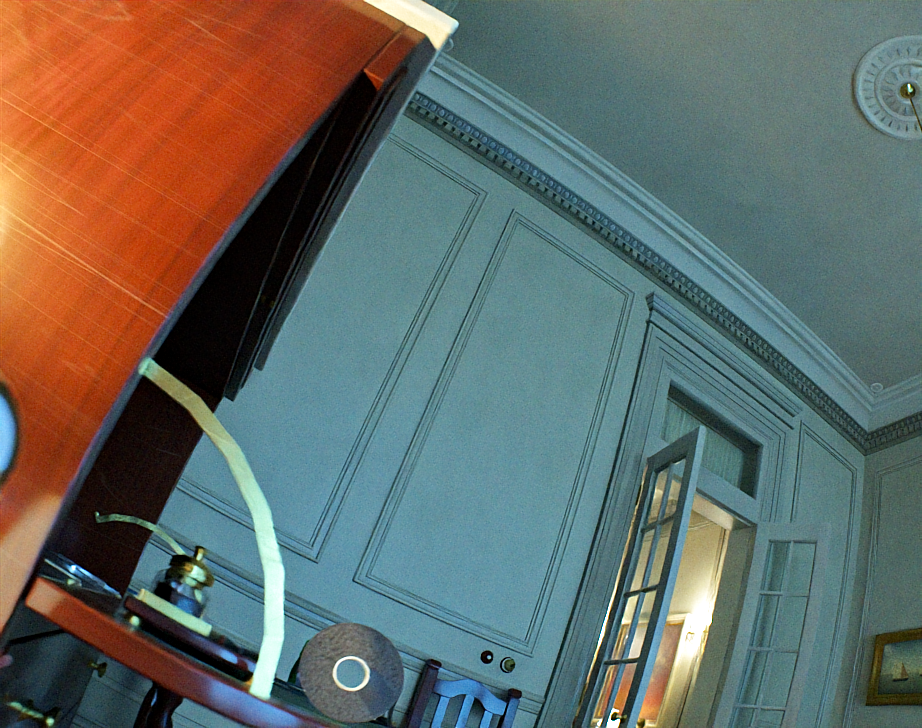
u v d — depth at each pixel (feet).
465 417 10.099
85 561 3.464
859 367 14.559
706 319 13.645
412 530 9.085
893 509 13.578
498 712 8.332
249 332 3.416
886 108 8.841
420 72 2.105
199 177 1.415
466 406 10.172
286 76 1.633
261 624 7.662
